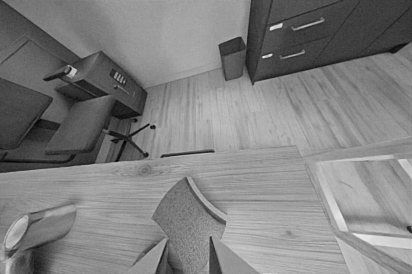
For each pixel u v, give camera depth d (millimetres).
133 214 169
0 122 609
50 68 921
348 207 597
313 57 830
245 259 117
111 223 173
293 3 550
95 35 965
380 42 752
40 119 762
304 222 117
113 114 1309
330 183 654
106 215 180
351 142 705
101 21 880
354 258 526
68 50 1050
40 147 817
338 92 849
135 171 200
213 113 1086
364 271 504
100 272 149
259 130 895
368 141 685
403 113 694
